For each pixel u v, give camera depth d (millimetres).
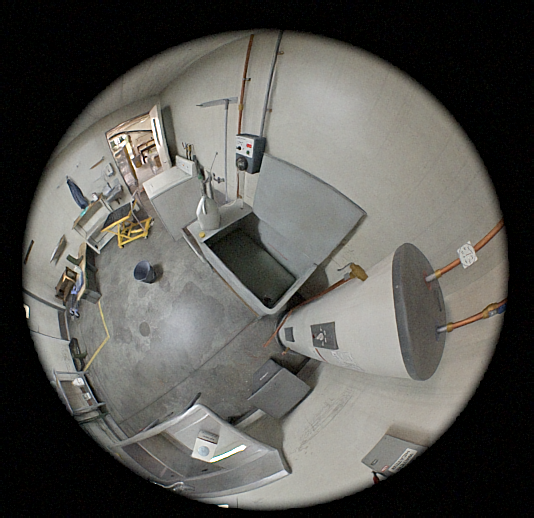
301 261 1111
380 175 372
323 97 234
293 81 206
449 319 219
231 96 409
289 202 811
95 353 752
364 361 330
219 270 1164
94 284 1200
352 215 583
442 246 269
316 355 702
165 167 1662
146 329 1261
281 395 727
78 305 877
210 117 650
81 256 934
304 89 233
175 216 1529
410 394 181
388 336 244
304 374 1129
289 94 292
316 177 585
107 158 698
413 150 169
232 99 430
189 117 734
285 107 375
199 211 809
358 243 703
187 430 333
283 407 677
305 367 1243
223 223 1028
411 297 221
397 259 288
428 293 239
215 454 254
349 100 183
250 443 355
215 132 779
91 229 1157
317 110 313
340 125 319
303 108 338
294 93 276
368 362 312
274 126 514
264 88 298
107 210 1253
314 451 229
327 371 905
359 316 379
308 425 466
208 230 982
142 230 1793
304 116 376
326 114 309
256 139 576
